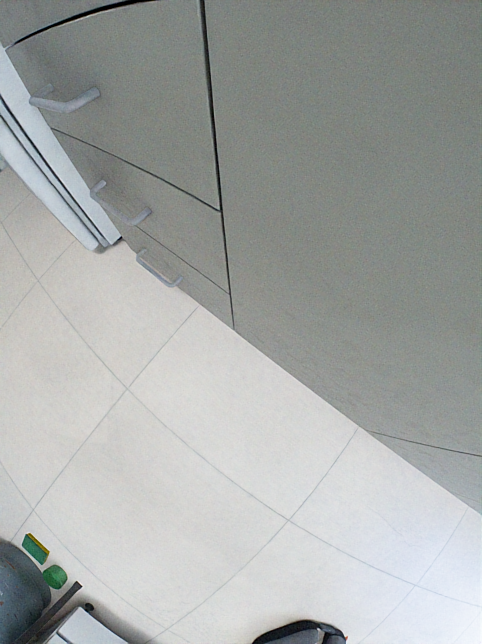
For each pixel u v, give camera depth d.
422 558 0.465
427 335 0.142
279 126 0.098
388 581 0.449
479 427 0.163
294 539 0.525
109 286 0.766
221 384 0.669
